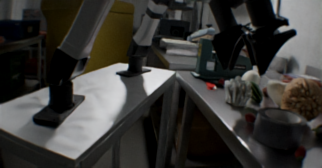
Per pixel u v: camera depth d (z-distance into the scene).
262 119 0.428
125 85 0.854
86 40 0.498
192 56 1.604
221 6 0.650
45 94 0.652
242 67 0.981
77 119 0.522
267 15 0.441
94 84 0.820
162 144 1.271
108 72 1.028
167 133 1.285
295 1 1.316
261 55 0.467
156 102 2.620
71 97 0.553
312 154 0.382
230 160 1.586
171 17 5.835
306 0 1.203
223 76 0.979
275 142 0.404
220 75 0.976
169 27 3.078
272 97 0.677
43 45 3.542
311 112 0.508
